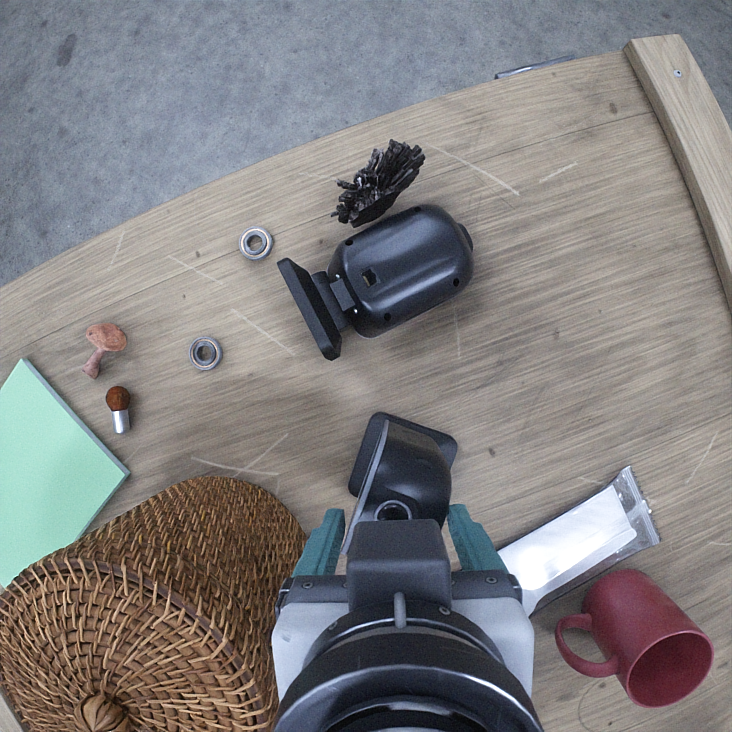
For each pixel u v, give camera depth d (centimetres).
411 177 33.3
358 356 39.1
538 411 38.4
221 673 20.4
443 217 32.8
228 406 39.9
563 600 39.0
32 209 116.0
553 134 37.3
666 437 37.9
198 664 20.4
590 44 105.7
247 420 39.8
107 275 40.0
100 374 40.4
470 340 38.5
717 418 37.5
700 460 37.8
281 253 39.1
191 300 39.7
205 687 20.4
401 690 9.1
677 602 38.4
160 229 39.6
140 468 40.6
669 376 37.6
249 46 110.8
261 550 29.9
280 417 39.7
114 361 40.3
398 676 8.6
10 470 40.3
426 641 9.4
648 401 37.8
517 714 8.4
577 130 37.2
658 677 32.1
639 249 37.3
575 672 39.2
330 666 9.2
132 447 40.5
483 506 39.0
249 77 111.2
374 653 9.1
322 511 39.8
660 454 38.0
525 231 37.9
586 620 36.4
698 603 38.2
